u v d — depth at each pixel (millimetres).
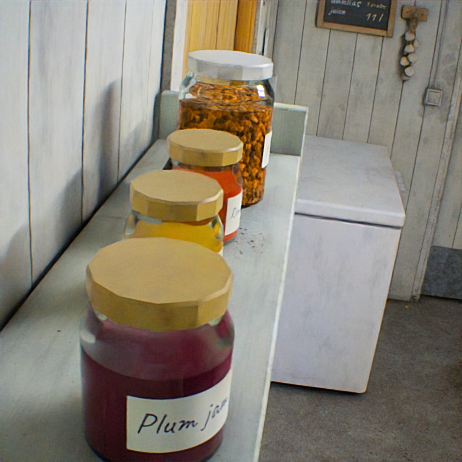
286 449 2518
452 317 3544
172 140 583
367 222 2514
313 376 2806
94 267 331
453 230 3546
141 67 777
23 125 467
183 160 574
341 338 2717
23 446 356
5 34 412
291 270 2626
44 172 524
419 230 3499
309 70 3250
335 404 2797
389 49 3158
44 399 396
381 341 3275
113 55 658
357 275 2599
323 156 3024
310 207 2516
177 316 311
